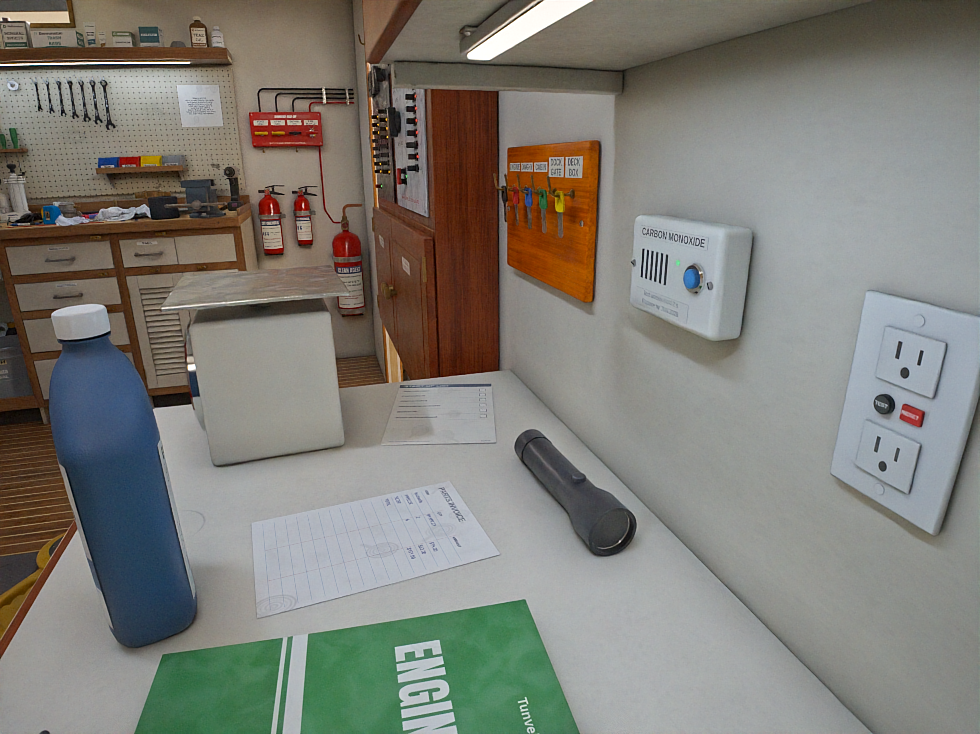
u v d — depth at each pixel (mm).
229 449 643
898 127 285
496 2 304
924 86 268
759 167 382
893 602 314
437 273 934
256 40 2857
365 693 344
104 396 364
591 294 635
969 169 254
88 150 2765
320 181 3158
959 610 277
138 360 2622
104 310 392
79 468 343
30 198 2750
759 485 414
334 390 672
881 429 303
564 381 746
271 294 612
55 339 2489
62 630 409
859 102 304
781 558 399
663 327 515
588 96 603
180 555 401
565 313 721
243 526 539
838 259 330
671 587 458
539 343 819
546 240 719
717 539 468
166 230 2494
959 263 263
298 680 353
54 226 2330
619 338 595
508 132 852
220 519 550
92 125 2737
